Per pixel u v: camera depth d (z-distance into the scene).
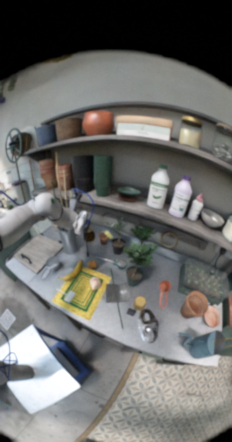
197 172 0.431
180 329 0.496
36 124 0.484
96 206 0.800
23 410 0.360
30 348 0.483
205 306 0.476
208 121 0.196
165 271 0.743
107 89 0.239
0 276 1.566
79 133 0.419
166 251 0.796
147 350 0.438
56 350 0.847
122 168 0.595
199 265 0.730
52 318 1.272
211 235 0.424
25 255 0.755
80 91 0.259
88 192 0.636
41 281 0.650
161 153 0.453
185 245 0.732
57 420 0.400
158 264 0.781
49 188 0.695
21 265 0.714
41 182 0.880
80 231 0.453
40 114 0.410
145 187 0.619
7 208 1.297
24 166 0.814
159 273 0.731
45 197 0.286
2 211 1.241
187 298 0.493
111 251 0.840
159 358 0.823
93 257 0.796
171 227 0.672
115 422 0.468
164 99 0.216
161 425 0.365
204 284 0.617
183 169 0.458
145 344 0.458
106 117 0.301
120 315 0.547
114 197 0.590
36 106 0.342
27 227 0.248
